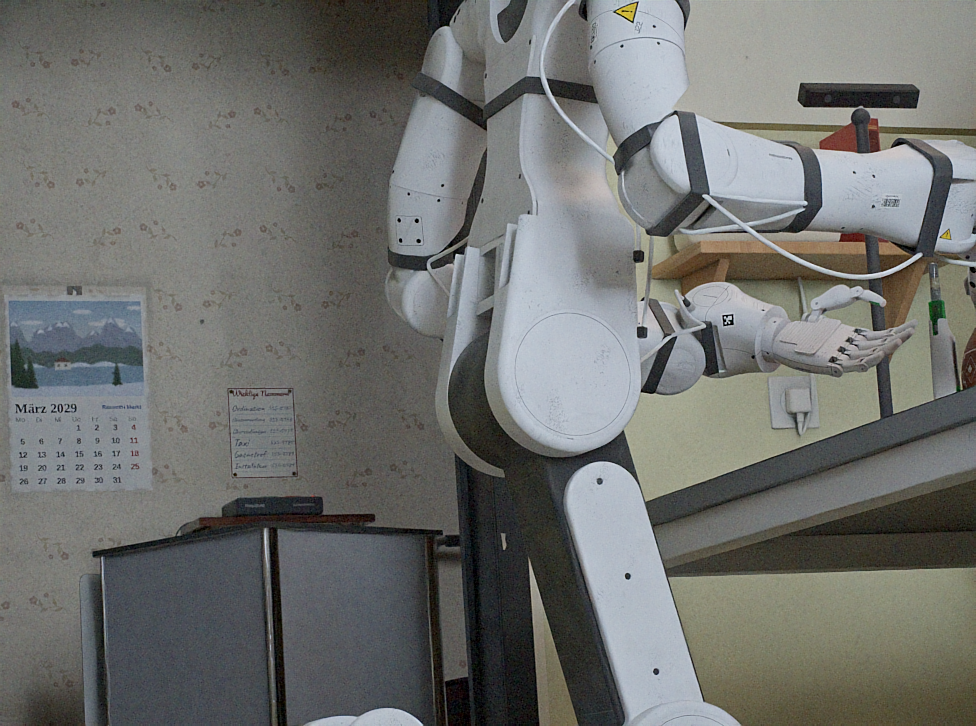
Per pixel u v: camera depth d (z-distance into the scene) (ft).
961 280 15.118
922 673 14.617
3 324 19.194
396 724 8.656
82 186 19.554
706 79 14.829
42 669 18.859
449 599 19.902
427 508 19.970
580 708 9.442
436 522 19.973
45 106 19.569
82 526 19.123
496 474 9.663
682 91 8.678
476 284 9.669
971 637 14.750
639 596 9.246
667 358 10.763
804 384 14.667
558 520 9.244
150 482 19.324
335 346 19.959
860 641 14.532
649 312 10.863
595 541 9.225
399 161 10.424
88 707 16.043
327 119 20.250
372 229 20.213
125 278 19.538
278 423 19.714
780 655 14.368
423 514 19.952
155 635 15.523
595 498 9.253
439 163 10.342
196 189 19.826
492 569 13.998
